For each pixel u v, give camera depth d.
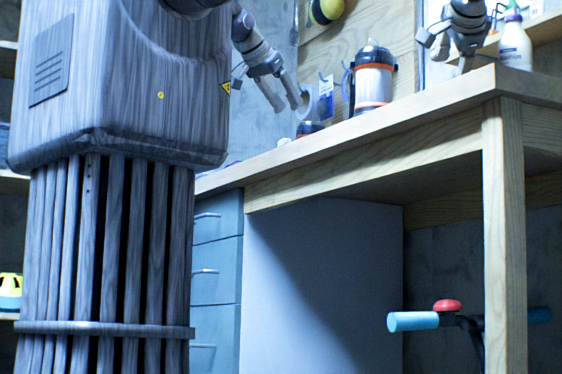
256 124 2.901
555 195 1.820
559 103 1.328
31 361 1.268
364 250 2.231
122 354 1.202
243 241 2.073
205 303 2.189
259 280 2.075
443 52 1.511
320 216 2.184
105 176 1.251
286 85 1.891
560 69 1.892
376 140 1.604
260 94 2.927
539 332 1.859
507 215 1.263
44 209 1.314
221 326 2.089
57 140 1.256
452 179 1.948
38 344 1.249
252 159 1.965
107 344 1.189
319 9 2.693
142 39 1.241
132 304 1.221
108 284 1.204
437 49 1.511
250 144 2.879
